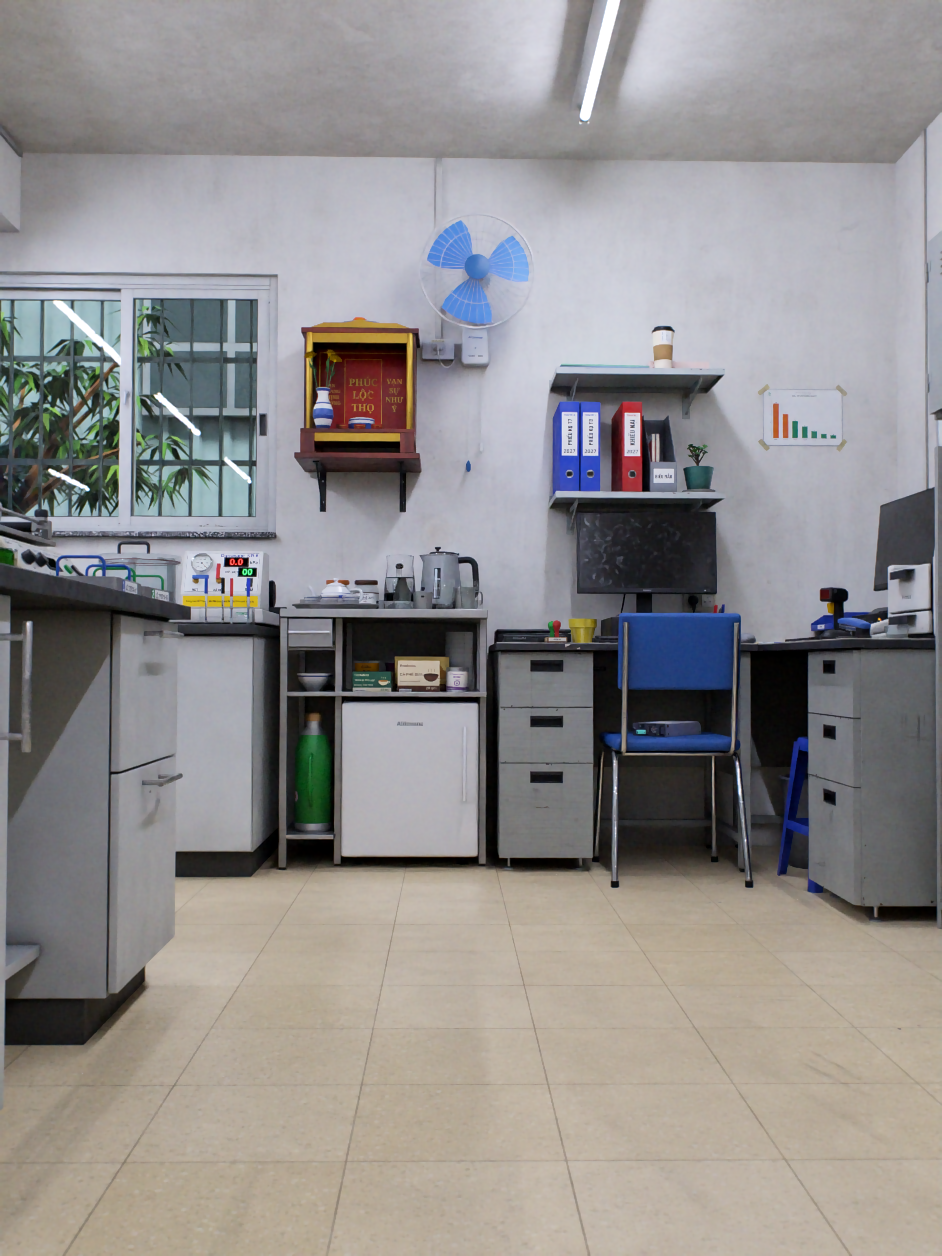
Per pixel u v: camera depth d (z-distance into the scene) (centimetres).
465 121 427.0
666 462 428.2
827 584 456.3
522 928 309.6
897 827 317.7
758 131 434.0
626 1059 206.8
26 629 155.0
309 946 288.9
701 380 443.6
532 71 390.9
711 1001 242.8
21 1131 173.9
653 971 266.5
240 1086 192.8
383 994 247.0
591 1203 151.4
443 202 457.3
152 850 237.8
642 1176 159.4
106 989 213.1
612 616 454.4
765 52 378.2
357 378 452.6
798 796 390.4
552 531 454.8
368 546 453.3
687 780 453.4
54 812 213.3
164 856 248.0
